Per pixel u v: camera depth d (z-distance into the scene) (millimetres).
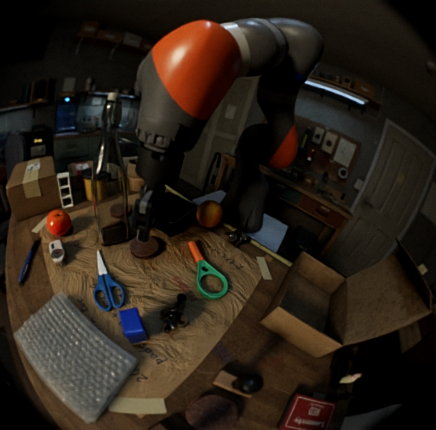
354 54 656
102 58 1162
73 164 465
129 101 1892
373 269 228
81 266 229
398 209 1060
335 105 1252
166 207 401
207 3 665
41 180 254
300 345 189
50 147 1280
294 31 204
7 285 102
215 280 306
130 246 304
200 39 114
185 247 368
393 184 1064
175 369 142
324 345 159
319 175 1625
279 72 326
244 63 215
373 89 793
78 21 515
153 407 83
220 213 430
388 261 201
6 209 772
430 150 581
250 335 213
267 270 363
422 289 76
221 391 123
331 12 337
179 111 170
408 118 693
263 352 186
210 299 264
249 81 1768
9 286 104
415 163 792
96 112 1589
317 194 1198
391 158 1010
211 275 316
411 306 81
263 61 209
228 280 314
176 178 250
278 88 361
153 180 223
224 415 84
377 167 1154
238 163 623
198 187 2815
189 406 92
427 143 591
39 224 252
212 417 80
